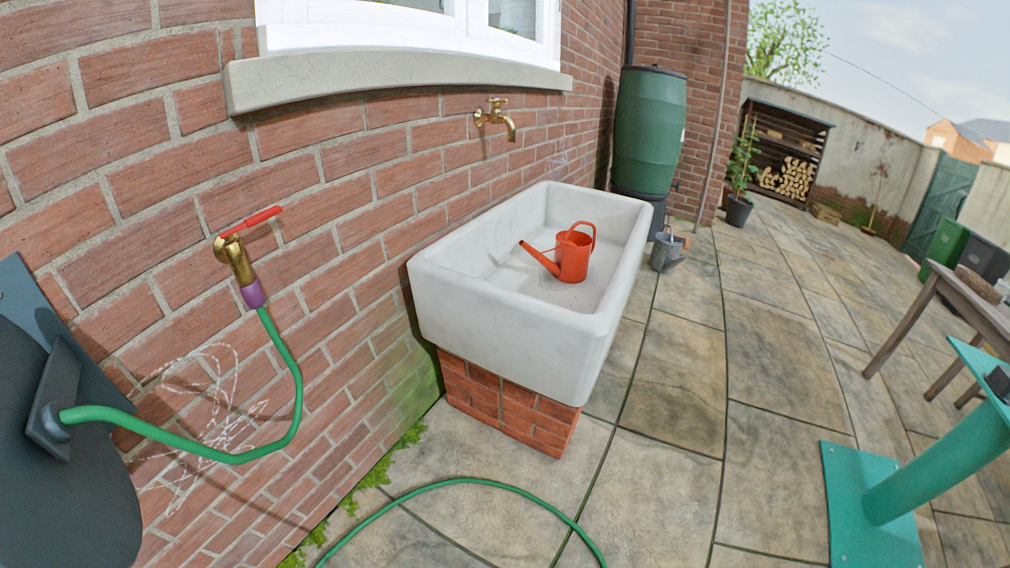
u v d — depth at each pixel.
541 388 0.625
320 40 0.349
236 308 0.379
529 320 0.543
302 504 0.558
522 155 1.092
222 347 0.364
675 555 0.552
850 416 0.762
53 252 0.112
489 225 0.875
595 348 0.501
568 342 0.521
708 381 1.074
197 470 0.314
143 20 0.124
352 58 0.384
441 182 0.761
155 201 0.228
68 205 0.122
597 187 2.295
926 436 0.505
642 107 1.634
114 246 0.187
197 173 0.273
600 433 0.932
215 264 0.333
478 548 0.623
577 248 0.844
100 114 0.129
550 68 1.057
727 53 1.585
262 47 0.277
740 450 0.791
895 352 0.977
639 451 0.860
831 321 1.304
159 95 0.187
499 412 0.880
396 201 0.649
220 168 0.302
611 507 0.711
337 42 0.376
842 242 2.485
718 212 2.826
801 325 1.304
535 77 0.907
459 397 0.960
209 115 0.258
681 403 1.002
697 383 1.073
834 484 0.553
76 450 0.090
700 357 1.190
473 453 0.880
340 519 0.644
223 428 0.370
